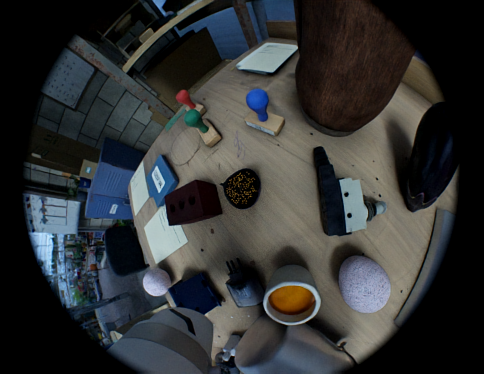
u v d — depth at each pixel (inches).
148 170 12.09
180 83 20.22
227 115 9.39
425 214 2.70
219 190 8.02
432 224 2.29
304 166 6.44
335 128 5.08
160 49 25.36
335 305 3.77
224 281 6.40
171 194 6.87
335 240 4.92
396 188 3.97
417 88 3.24
